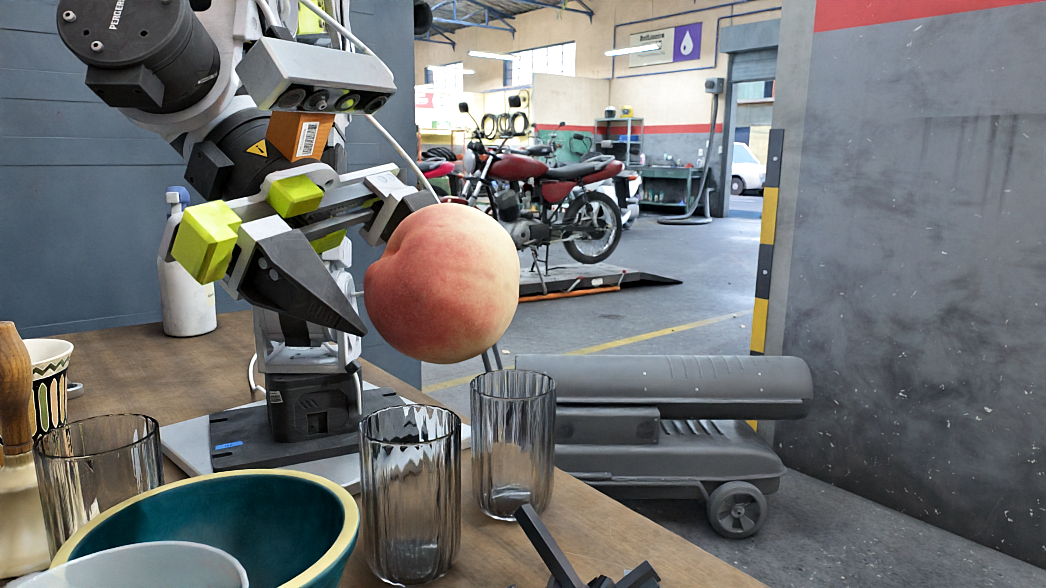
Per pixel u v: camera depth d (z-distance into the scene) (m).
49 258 1.229
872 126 2.031
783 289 2.331
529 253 7.453
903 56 1.940
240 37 0.345
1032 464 1.813
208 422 0.639
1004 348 1.831
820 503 2.157
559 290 5.209
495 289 0.319
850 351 2.170
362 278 1.653
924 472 2.036
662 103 12.623
